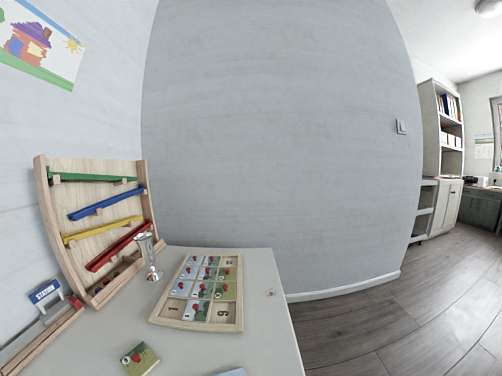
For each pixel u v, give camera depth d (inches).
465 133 34.09
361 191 22.64
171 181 24.00
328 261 25.30
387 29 15.31
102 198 12.68
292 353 5.98
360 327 16.92
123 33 12.82
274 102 21.00
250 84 20.64
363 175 22.13
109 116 15.29
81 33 6.81
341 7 15.58
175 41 19.33
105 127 14.92
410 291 19.55
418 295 17.44
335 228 24.05
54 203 7.13
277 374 4.77
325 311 22.89
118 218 14.92
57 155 8.71
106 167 13.27
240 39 19.06
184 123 22.21
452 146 27.69
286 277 26.27
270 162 22.69
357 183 22.44
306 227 24.25
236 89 20.90
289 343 6.73
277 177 23.03
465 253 19.18
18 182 4.86
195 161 23.22
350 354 12.74
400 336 11.68
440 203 31.51
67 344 3.48
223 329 7.83
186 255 17.68
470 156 33.30
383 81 18.51
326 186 22.86
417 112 18.73
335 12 16.14
